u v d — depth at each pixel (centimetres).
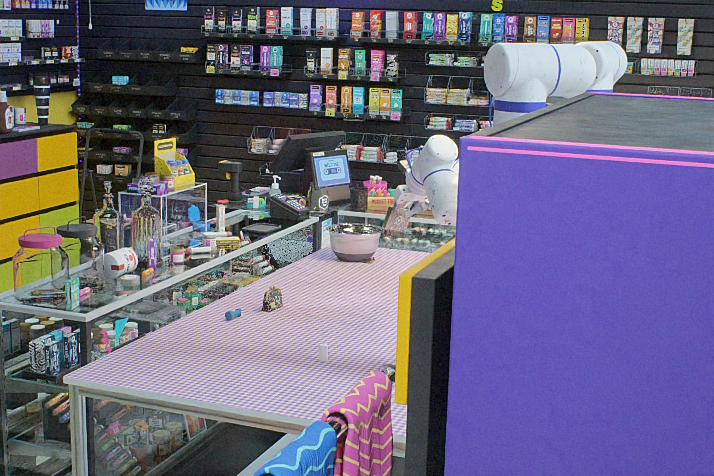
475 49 628.8
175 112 689.9
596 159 79.3
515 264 83.0
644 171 78.2
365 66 645.5
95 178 723.3
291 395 270.8
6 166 597.5
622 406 82.1
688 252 78.1
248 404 263.8
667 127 98.1
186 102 704.1
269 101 666.5
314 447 117.1
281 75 669.9
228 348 307.3
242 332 323.0
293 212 466.3
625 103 126.0
